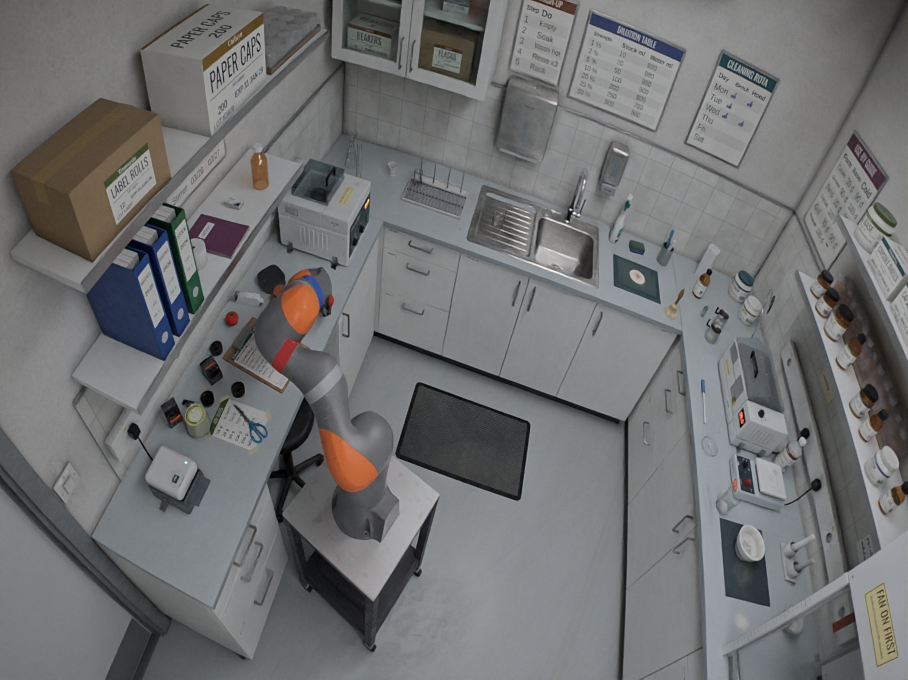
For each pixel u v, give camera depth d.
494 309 2.799
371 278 2.717
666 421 2.514
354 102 2.849
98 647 1.574
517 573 2.544
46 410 1.121
